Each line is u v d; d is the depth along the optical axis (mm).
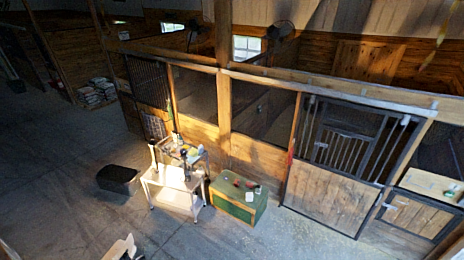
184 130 4662
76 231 3601
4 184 4498
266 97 5121
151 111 4876
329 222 3512
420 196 2626
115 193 4266
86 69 7533
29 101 7812
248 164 4050
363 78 5656
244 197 3490
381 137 5516
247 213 3471
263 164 3834
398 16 4665
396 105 2233
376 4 4762
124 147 5516
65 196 4213
